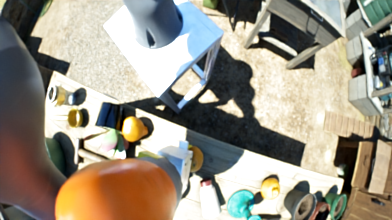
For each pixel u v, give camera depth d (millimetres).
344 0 1198
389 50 621
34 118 74
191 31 577
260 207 429
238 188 439
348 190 1182
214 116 1325
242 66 1369
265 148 1290
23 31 1444
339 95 1333
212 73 1364
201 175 445
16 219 193
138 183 125
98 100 473
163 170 193
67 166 448
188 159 301
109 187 96
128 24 587
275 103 1331
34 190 78
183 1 595
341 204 332
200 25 580
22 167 58
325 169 1242
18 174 52
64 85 482
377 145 504
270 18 1191
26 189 64
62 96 391
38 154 87
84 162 450
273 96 1338
